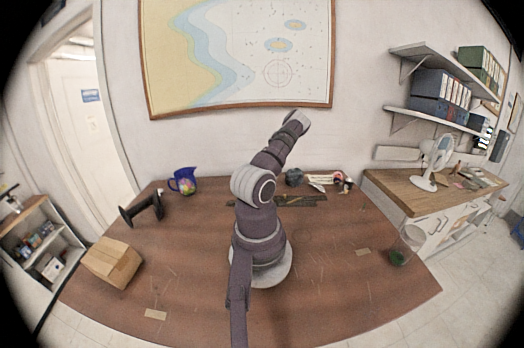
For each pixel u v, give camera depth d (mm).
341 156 881
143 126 676
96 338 463
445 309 636
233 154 822
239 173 260
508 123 747
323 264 390
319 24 494
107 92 524
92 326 521
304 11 460
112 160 1327
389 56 577
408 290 277
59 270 689
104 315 198
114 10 309
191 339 216
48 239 635
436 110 519
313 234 490
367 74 638
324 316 268
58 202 828
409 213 569
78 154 853
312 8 451
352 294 304
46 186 713
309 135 803
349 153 875
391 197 693
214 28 476
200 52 526
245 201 263
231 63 572
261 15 465
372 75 640
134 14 360
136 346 549
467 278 757
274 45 545
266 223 282
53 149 599
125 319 212
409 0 370
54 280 591
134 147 725
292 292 327
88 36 912
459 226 919
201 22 451
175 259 394
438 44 487
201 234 489
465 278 767
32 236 486
